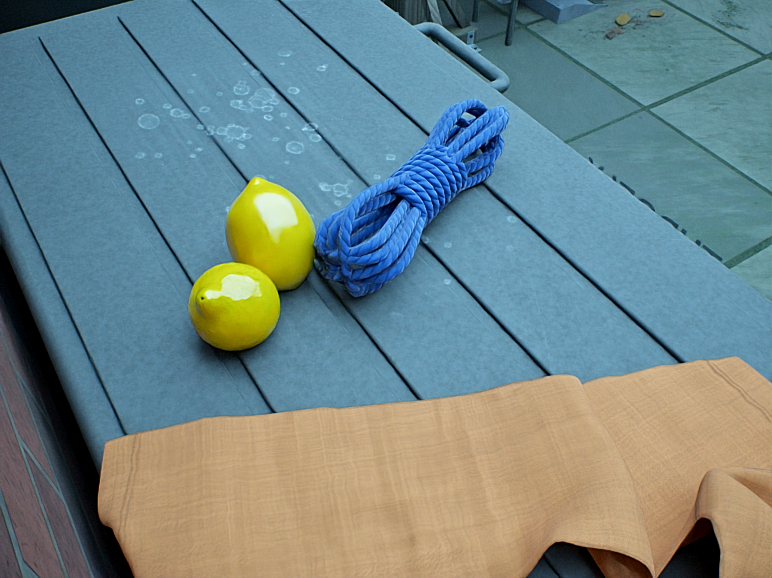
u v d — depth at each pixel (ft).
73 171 2.035
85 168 2.045
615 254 1.860
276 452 1.450
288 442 1.466
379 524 1.358
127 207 1.942
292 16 2.678
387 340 1.659
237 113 2.236
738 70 6.138
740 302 1.781
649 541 1.342
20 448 1.172
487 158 1.973
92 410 1.538
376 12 2.712
